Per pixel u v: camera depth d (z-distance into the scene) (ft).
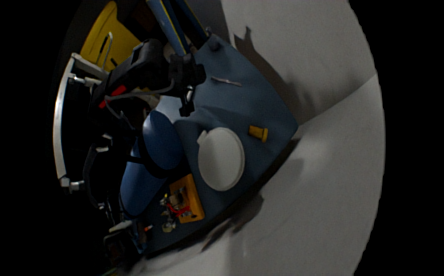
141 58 0.392
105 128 0.620
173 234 1.425
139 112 4.810
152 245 1.627
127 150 5.141
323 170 0.359
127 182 1.145
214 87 1.348
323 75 0.485
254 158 1.126
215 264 0.578
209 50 1.431
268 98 1.107
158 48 0.464
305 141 0.858
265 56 1.275
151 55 0.420
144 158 0.993
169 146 1.083
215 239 0.990
